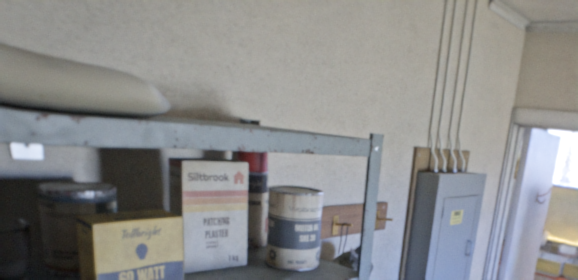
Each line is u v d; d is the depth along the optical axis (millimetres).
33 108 464
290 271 855
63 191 676
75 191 682
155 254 649
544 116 2047
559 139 2850
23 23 708
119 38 804
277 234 845
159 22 850
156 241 645
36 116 417
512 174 2256
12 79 438
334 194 1345
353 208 1397
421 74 1528
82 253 616
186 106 936
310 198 830
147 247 637
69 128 439
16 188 743
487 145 2035
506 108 2091
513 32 1963
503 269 2441
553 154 2794
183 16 881
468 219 1817
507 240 2401
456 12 1575
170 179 769
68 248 698
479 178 1802
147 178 911
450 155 1777
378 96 1389
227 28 960
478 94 1859
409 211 1652
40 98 453
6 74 435
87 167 818
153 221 634
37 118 418
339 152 743
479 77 1831
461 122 1788
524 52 2069
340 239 1329
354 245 1479
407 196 1646
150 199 927
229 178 794
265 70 1060
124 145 485
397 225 1643
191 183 749
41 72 458
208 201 778
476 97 1852
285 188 882
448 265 1784
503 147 2170
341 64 1239
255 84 1049
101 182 844
